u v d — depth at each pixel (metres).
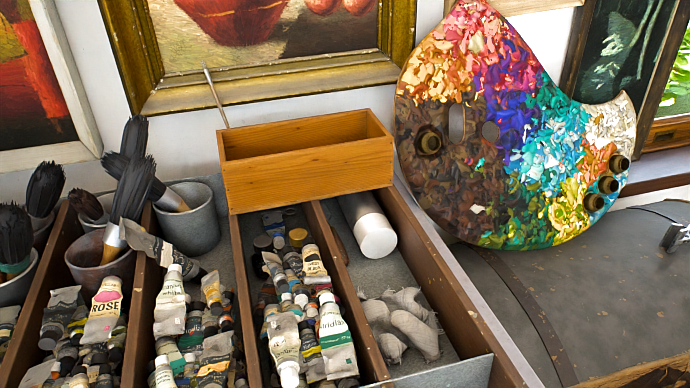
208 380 0.546
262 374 0.626
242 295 0.647
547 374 0.874
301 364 0.586
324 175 0.807
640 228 1.149
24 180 0.960
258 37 0.909
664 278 1.011
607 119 1.113
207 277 0.701
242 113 1.006
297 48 0.939
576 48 1.092
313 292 0.685
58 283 0.734
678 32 1.148
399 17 0.944
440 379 0.556
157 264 0.791
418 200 0.962
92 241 0.773
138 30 0.838
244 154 0.877
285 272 0.696
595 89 1.194
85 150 0.918
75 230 0.846
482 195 1.009
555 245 1.107
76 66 0.870
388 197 0.859
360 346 0.605
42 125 0.891
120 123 0.952
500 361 0.549
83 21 0.844
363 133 0.921
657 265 1.038
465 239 1.005
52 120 0.891
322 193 0.824
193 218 0.817
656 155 1.548
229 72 0.923
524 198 1.048
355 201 0.876
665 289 0.991
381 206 0.913
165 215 0.808
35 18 0.794
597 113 1.102
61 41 0.809
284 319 0.614
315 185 0.812
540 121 1.045
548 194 1.075
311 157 0.782
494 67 0.987
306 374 0.577
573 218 1.102
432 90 0.941
